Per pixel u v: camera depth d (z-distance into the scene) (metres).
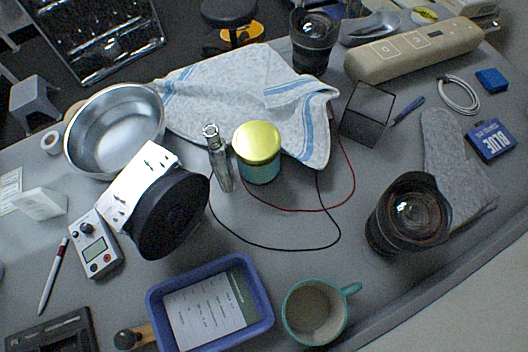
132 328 0.370
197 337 0.358
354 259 0.410
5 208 0.457
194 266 0.412
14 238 0.433
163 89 0.569
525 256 0.263
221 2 1.416
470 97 0.552
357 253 0.414
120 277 0.404
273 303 0.386
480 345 0.161
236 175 0.479
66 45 1.516
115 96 0.496
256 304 0.382
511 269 0.255
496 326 0.171
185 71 0.591
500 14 0.963
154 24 1.813
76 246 0.402
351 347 0.296
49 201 0.414
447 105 0.541
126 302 0.387
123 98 0.505
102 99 0.485
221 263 0.378
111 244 0.406
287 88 0.514
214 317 0.370
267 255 0.418
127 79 1.860
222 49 1.750
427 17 0.686
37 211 0.421
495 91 0.561
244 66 0.593
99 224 0.419
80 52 1.612
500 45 1.022
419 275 0.393
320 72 0.550
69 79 1.909
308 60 0.514
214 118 0.522
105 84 1.852
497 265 0.296
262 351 0.356
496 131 0.492
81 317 0.363
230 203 0.457
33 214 0.423
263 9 2.182
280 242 0.426
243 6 1.388
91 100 0.470
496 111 0.534
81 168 0.426
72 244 0.428
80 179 0.485
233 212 0.450
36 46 2.164
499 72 0.566
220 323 0.367
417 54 0.529
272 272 0.406
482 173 0.453
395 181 0.324
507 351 0.136
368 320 0.340
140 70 1.895
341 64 0.595
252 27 1.978
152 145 0.338
